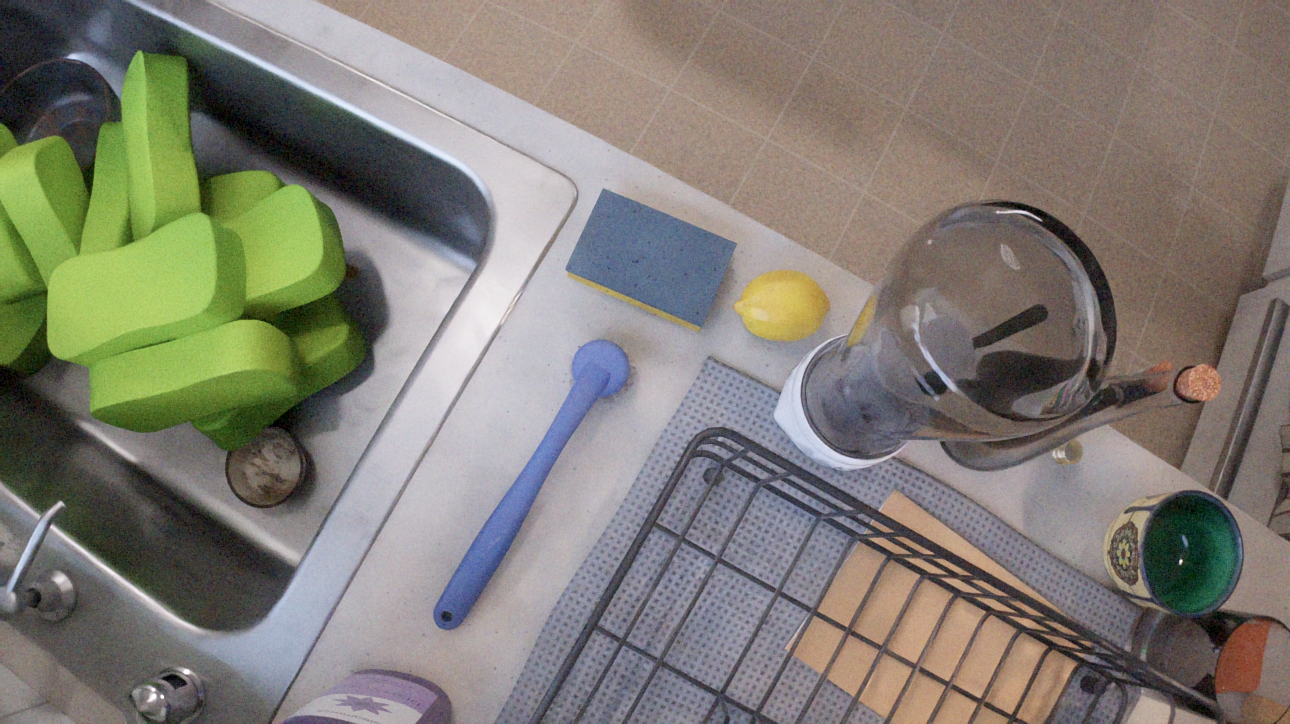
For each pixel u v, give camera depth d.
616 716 0.559
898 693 0.556
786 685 0.562
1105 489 0.586
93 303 0.638
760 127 1.599
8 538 0.574
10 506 0.580
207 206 0.748
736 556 0.577
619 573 0.454
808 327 0.563
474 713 0.561
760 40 1.631
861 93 1.613
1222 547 0.525
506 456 0.590
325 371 0.764
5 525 0.578
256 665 0.563
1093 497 0.585
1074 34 1.644
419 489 0.586
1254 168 1.598
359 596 0.574
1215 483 1.268
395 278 0.836
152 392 0.644
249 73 0.670
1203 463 1.374
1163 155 1.599
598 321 0.606
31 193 0.679
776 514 0.582
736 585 0.574
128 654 0.563
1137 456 0.590
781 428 0.591
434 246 0.838
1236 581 0.503
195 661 0.563
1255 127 1.615
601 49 1.626
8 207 0.680
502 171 0.622
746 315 0.571
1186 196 1.584
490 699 0.563
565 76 1.616
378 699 0.483
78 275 0.647
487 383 0.598
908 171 1.586
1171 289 1.550
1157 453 1.496
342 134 0.698
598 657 0.566
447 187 0.684
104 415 0.660
